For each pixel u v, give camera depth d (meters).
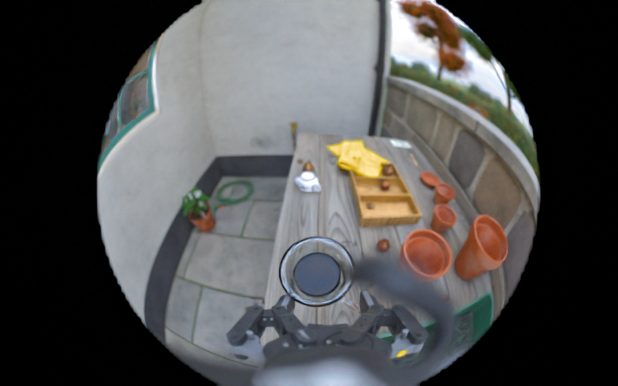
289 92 1.493
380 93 1.399
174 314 0.778
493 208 0.405
